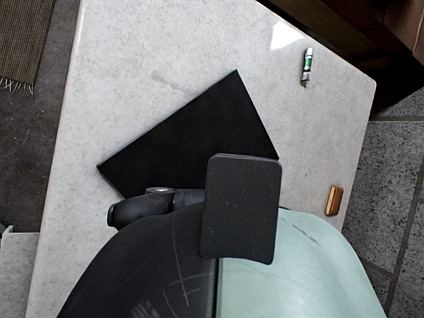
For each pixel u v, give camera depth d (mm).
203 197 114
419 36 509
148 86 268
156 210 96
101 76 243
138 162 266
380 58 613
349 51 647
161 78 274
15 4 807
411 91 628
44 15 849
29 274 256
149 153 270
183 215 59
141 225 68
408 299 563
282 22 352
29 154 892
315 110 419
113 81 250
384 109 681
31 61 850
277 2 508
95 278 54
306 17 538
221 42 306
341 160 482
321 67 410
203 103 295
